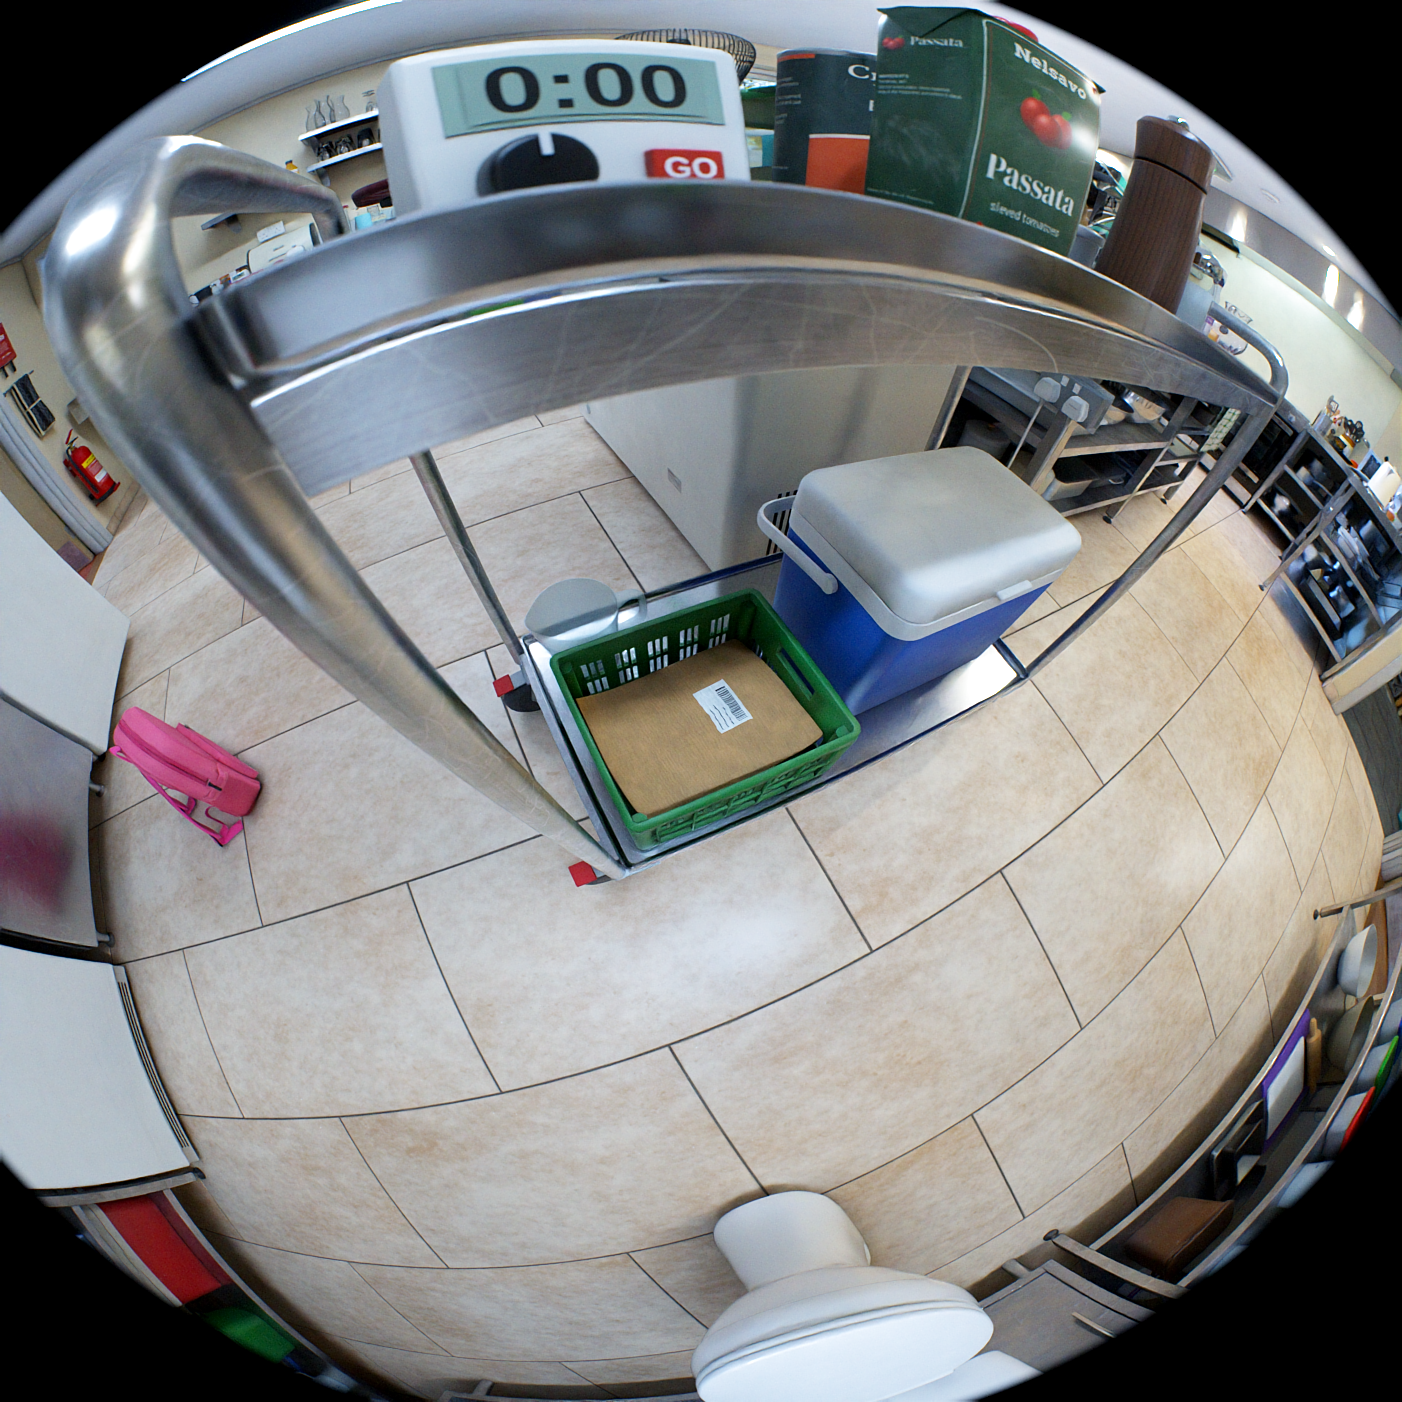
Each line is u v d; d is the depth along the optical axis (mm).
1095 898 775
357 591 102
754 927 805
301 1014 686
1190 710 982
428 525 1306
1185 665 1057
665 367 79
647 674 780
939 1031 684
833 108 75
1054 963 720
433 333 56
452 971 760
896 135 61
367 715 1012
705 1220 504
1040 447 822
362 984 734
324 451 65
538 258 51
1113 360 106
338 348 51
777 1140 598
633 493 1338
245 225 935
